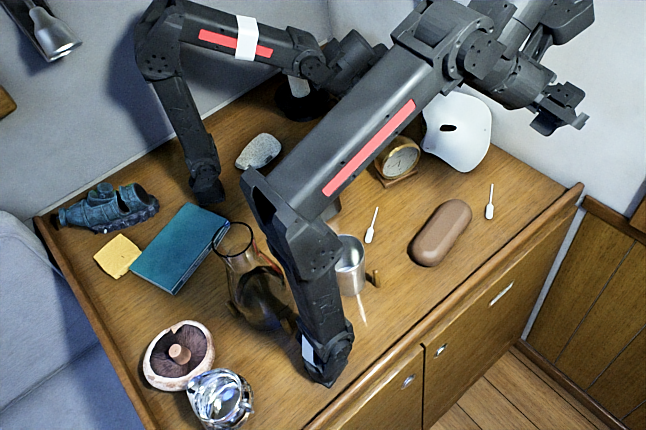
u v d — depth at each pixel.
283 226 0.441
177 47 0.761
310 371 0.763
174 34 0.739
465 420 1.433
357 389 0.757
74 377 1.187
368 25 1.159
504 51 0.506
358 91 0.470
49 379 1.193
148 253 0.980
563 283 1.149
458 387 1.281
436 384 1.077
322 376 0.763
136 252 0.988
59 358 1.171
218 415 0.787
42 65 0.909
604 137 0.826
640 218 0.843
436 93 0.482
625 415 1.297
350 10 1.183
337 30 1.281
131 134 1.100
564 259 1.093
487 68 0.488
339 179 0.471
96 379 1.175
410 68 0.455
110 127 1.059
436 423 1.438
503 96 0.556
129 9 0.947
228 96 1.208
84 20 0.909
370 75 0.471
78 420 1.124
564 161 0.925
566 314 1.217
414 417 1.128
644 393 1.167
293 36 0.842
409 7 1.011
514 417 1.422
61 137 1.005
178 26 0.731
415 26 0.470
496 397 1.458
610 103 0.780
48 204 1.073
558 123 0.567
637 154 0.798
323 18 1.261
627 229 0.896
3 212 1.002
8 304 1.027
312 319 0.628
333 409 0.743
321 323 0.644
